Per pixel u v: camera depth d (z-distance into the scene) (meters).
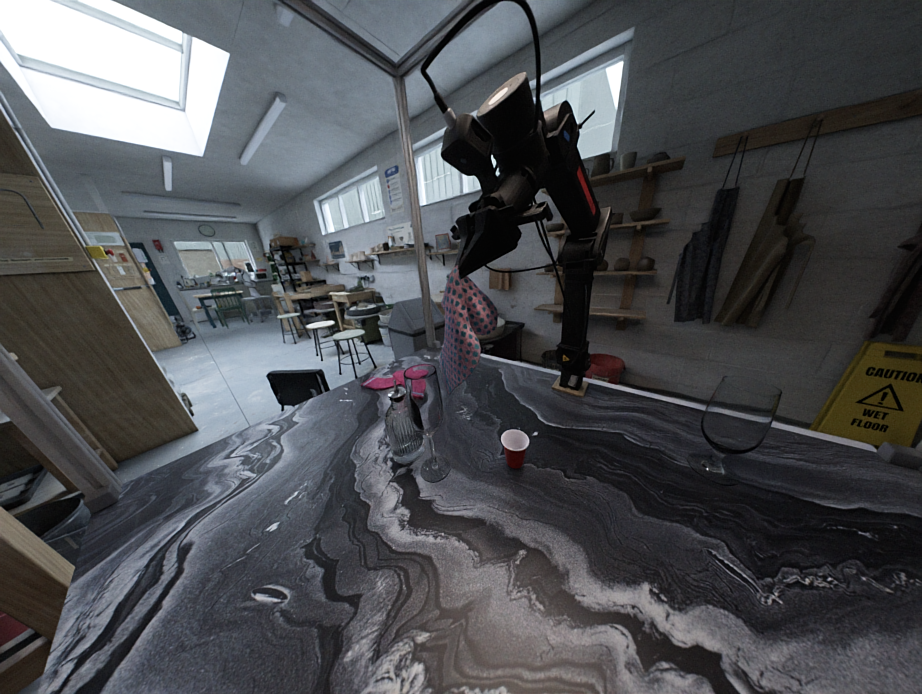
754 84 1.131
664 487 0.373
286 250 5.690
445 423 0.551
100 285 1.290
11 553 0.518
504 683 0.209
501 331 1.987
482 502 0.367
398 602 0.263
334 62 1.648
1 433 1.140
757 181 1.223
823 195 1.118
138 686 0.217
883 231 1.055
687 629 0.233
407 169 0.795
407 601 0.264
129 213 4.838
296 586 0.282
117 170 2.964
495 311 0.303
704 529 0.314
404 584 0.278
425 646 0.232
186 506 0.388
